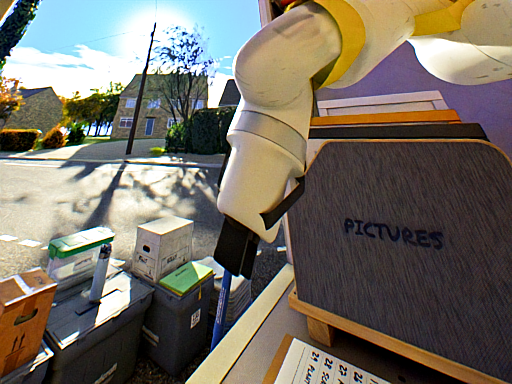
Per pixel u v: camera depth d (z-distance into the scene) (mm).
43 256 2489
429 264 377
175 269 1620
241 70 190
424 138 471
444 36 233
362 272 418
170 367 1239
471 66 216
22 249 2649
